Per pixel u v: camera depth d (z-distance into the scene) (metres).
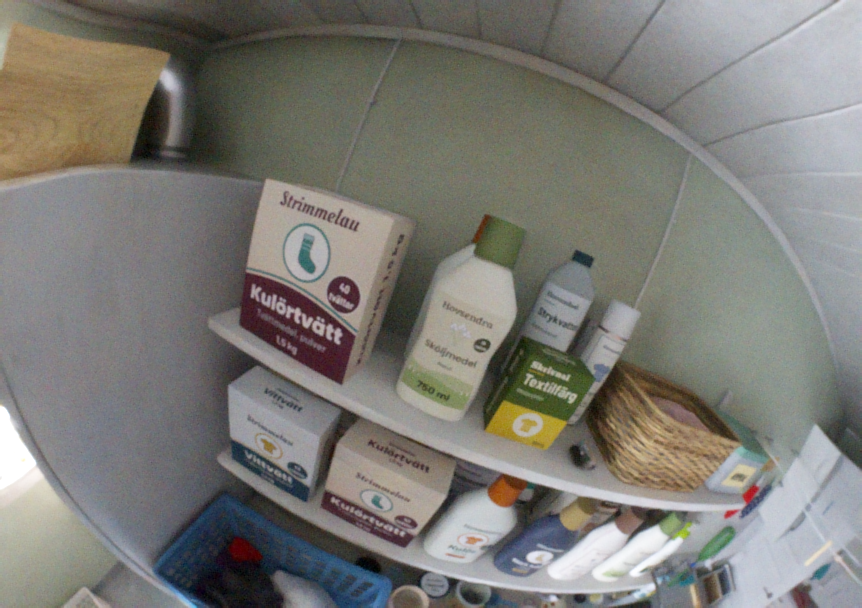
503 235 0.292
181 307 0.340
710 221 0.392
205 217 0.328
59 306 0.124
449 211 0.497
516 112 0.429
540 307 0.418
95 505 0.131
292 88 0.484
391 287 0.380
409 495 0.392
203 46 0.437
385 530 0.433
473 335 0.318
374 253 0.297
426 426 0.334
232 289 0.445
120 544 0.150
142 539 0.231
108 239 0.184
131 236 0.218
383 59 0.440
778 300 0.367
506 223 0.290
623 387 0.390
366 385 0.368
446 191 0.489
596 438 0.411
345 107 0.479
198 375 0.417
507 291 0.308
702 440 0.273
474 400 0.425
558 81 0.396
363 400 0.337
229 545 0.529
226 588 0.354
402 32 0.405
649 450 0.299
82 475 0.127
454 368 0.333
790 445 0.391
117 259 0.207
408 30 0.402
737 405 0.451
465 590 0.669
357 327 0.321
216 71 0.497
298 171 0.529
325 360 0.343
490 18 0.316
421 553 0.436
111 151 0.177
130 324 0.251
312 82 0.474
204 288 0.378
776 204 0.274
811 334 0.322
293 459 0.424
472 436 0.343
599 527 0.405
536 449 0.354
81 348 0.167
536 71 0.394
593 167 0.427
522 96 0.418
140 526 0.240
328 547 0.699
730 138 0.259
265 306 0.347
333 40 0.440
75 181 0.104
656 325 0.467
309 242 0.311
